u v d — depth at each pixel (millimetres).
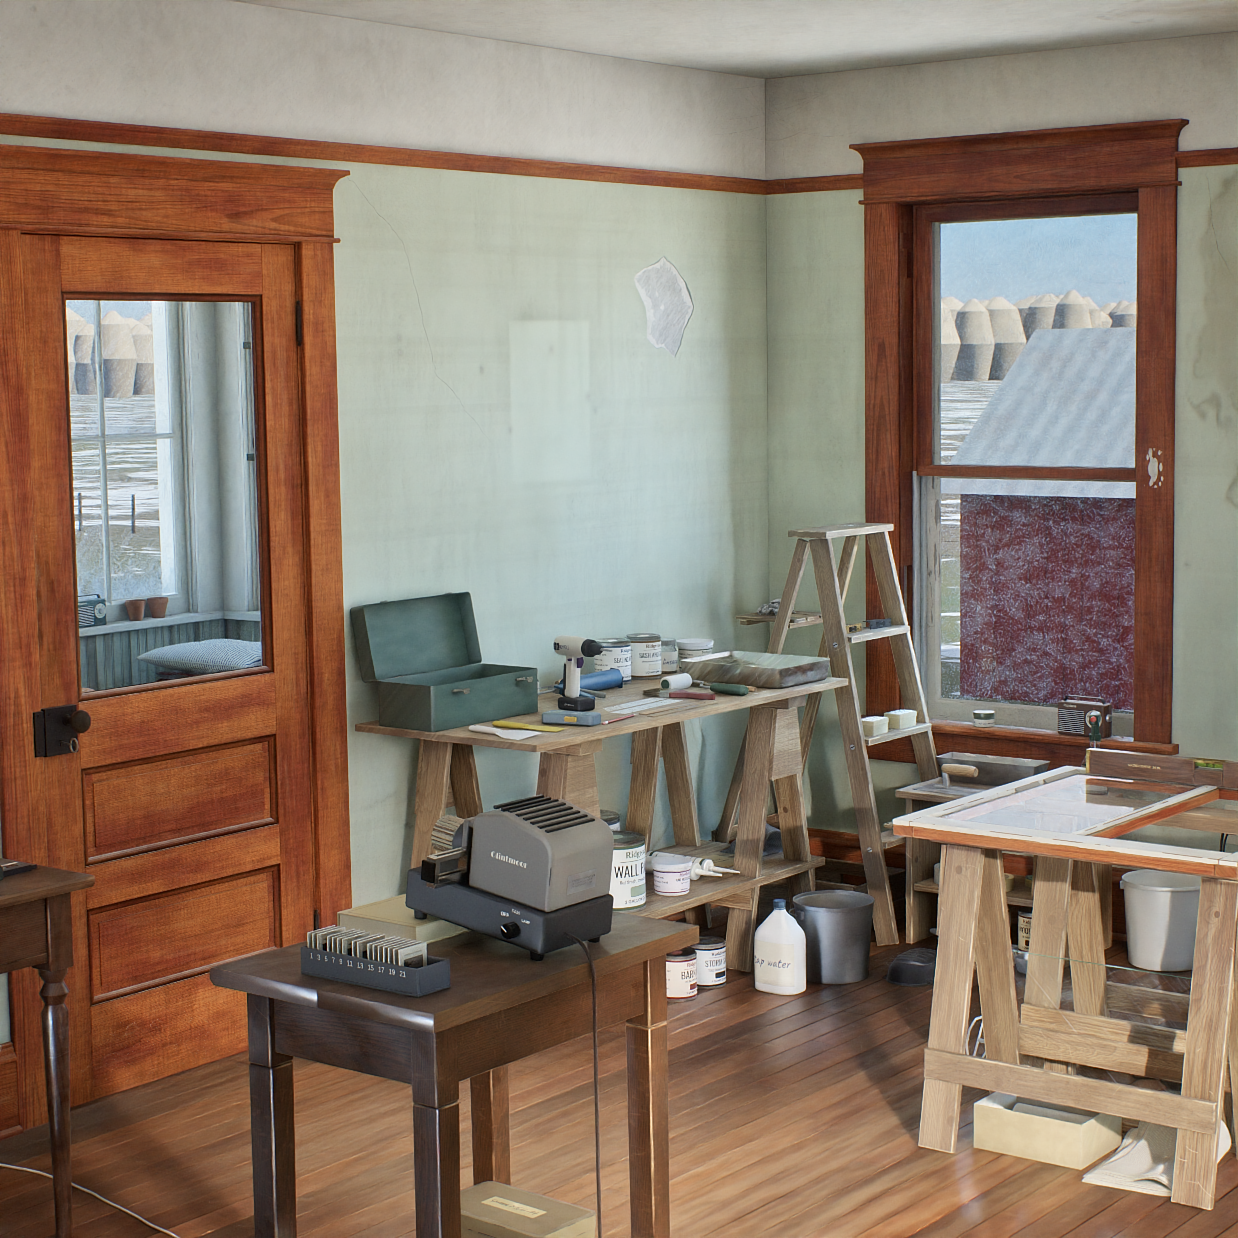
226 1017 5962
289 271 5988
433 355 6427
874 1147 5250
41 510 5418
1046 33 6604
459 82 6448
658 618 7296
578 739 5967
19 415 5330
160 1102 5646
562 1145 5296
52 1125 4723
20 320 5318
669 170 7212
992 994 5405
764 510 7716
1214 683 6840
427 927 3247
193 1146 5325
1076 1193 4944
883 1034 6122
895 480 7406
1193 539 6837
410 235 6330
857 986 6591
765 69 7337
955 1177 5051
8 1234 4801
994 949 5365
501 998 2994
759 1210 4873
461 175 6475
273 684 6025
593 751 6050
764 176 7610
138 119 5577
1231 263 6686
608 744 7134
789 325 7615
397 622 6332
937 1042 5240
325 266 6059
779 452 7686
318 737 6134
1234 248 6677
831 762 7678
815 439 7596
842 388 7515
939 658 7569
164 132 5612
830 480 7576
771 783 7601
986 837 5049
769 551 7747
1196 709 6882
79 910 5571
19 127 5295
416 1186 2990
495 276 6609
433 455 6450
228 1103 5631
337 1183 5071
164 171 5614
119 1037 5690
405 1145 5310
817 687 6823
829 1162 5157
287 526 6032
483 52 6518
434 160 6366
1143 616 6934
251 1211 4911
